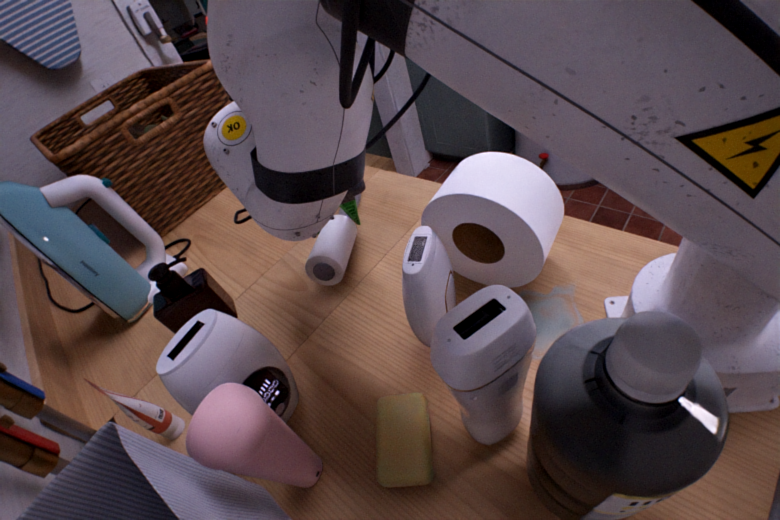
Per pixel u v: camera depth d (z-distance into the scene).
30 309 0.581
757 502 0.231
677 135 0.070
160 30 1.030
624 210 1.650
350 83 0.109
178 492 0.190
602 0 0.057
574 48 0.065
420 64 0.091
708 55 0.057
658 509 0.251
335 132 0.205
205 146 0.274
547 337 0.373
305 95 0.184
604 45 0.062
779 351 0.233
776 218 0.074
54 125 0.839
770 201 0.072
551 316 0.389
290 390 0.369
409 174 2.283
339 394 0.392
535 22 0.064
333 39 0.185
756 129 0.062
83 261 0.488
